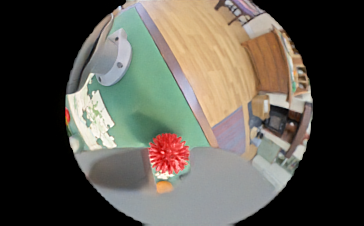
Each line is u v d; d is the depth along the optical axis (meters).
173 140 0.128
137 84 0.122
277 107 0.949
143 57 0.111
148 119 0.141
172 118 0.152
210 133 0.180
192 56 0.777
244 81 1.014
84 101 0.080
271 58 0.531
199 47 0.763
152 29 0.096
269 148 1.244
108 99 0.110
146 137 0.148
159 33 0.103
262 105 0.893
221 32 0.748
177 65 0.130
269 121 1.116
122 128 0.131
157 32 0.101
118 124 0.127
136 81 0.120
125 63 0.096
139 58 0.110
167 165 0.087
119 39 0.068
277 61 0.463
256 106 1.046
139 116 0.136
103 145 0.122
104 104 0.108
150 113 0.140
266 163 1.364
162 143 0.115
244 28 0.769
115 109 0.119
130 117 0.131
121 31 0.061
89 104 0.089
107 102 0.110
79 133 0.080
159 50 0.116
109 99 0.110
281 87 0.587
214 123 1.045
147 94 0.131
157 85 0.131
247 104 1.127
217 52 0.821
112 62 0.075
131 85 0.119
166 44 0.114
